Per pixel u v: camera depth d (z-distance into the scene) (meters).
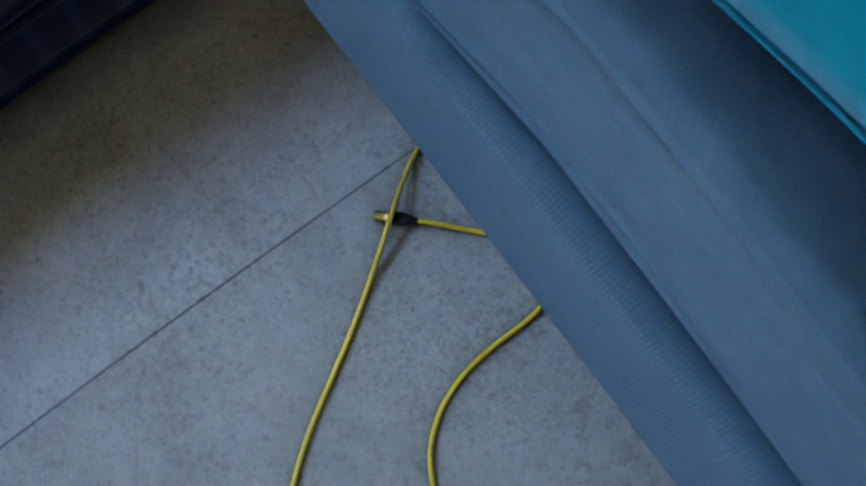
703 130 0.338
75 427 0.741
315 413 0.739
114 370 0.752
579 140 0.423
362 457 0.735
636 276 0.470
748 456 0.454
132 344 0.756
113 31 0.821
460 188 0.610
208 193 0.785
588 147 0.418
